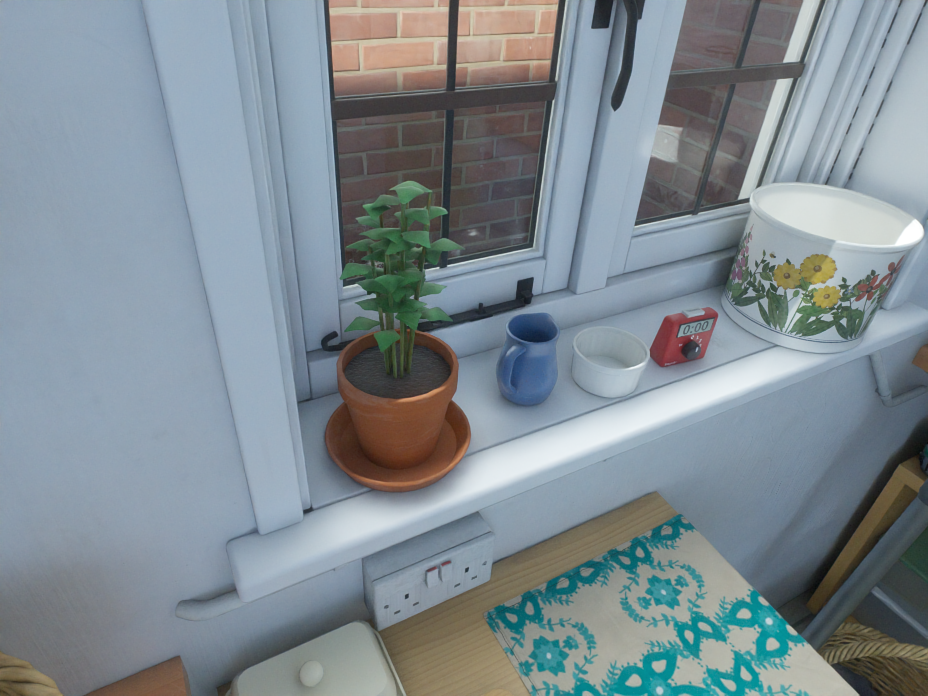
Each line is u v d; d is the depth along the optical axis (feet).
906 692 4.921
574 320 2.786
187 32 1.048
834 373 3.266
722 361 2.637
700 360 2.634
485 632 2.353
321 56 1.751
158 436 1.501
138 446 1.489
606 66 2.212
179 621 1.891
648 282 2.893
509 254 2.530
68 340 1.274
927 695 4.735
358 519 1.872
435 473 2.012
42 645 1.683
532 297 2.669
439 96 2.016
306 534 1.818
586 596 2.495
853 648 3.906
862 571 3.565
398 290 1.684
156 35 1.031
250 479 1.661
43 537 1.500
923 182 2.749
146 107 1.116
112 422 1.422
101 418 1.403
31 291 1.190
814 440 3.665
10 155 1.059
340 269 2.156
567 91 2.207
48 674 1.751
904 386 3.910
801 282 2.573
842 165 2.992
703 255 3.086
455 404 2.207
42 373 1.285
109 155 1.129
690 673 2.263
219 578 1.872
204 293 1.359
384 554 2.167
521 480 2.053
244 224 1.275
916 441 4.730
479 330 2.532
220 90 1.120
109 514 1.555
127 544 1.634
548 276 2.629
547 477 2.117
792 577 5.170
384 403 1.772
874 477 4.714
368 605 2.246
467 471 2.052
